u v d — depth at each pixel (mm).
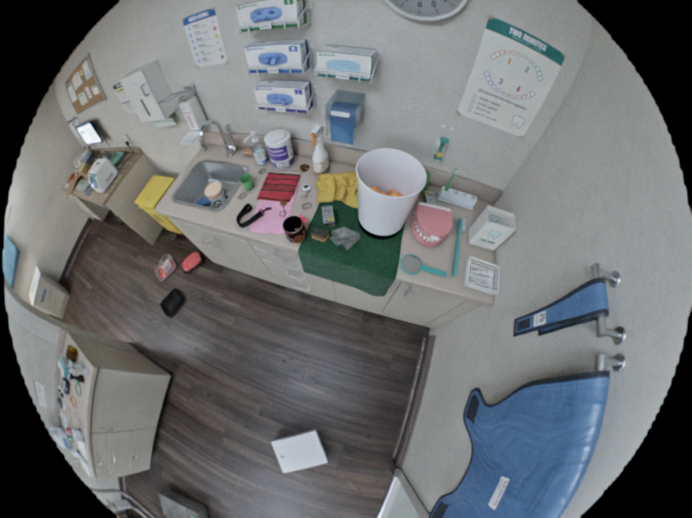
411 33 560
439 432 931
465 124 809
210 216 1046
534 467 264
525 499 221
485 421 505
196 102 971
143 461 962
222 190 1145
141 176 1599
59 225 1537
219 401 1430
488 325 883
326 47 635
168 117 1061
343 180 1074
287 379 1532
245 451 1284
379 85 779
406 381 1538
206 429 1326
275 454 1293
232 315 1713
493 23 420
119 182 1380
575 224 492
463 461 641
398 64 680
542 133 686
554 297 534
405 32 563
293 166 1182
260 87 805
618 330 273
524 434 346
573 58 359
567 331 444
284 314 1732
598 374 236
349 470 1261
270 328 1683
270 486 1176
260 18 520
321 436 1367
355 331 1690
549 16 274
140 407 1052
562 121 549
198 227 1174
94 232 2042
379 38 607
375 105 866
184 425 1316
